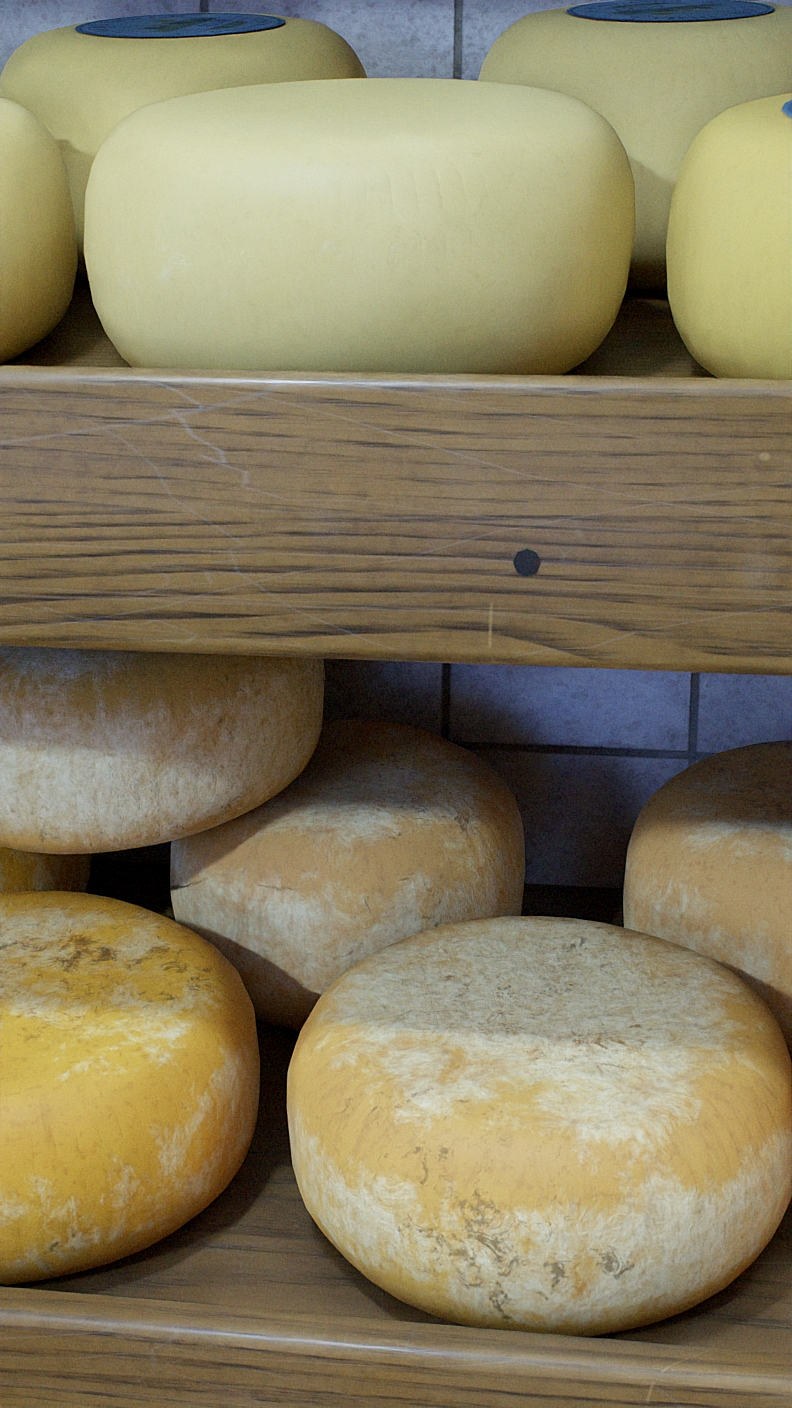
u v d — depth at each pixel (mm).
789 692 843
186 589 548
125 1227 629
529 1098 604
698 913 720
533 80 680
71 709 682
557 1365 571
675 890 727
